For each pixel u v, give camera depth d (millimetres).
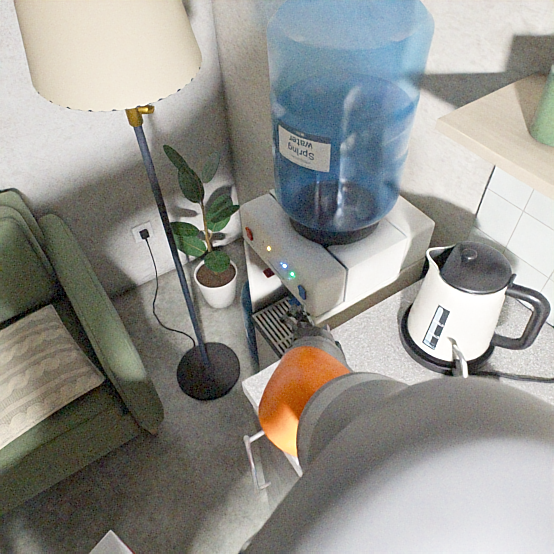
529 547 201
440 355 935
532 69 827
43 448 1421
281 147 905
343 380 466
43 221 1755
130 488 1738
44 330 1524
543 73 815
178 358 2064
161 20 901
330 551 223
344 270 1013
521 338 893
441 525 208
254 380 968
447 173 1082
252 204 1154
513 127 729
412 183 1194
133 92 923
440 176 1104
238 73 1732
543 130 687
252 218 1127
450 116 758
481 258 845
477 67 910
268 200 1160
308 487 256
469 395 239
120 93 917
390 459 227
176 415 1901
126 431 1650
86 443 1567
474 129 733
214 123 1980
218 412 1899
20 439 1418
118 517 1681
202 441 1829
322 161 861
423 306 910
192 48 993
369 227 1061
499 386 250
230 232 2441
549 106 664
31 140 1647
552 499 205
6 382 1404
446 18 922
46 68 913
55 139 1685
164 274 2372
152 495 1719
